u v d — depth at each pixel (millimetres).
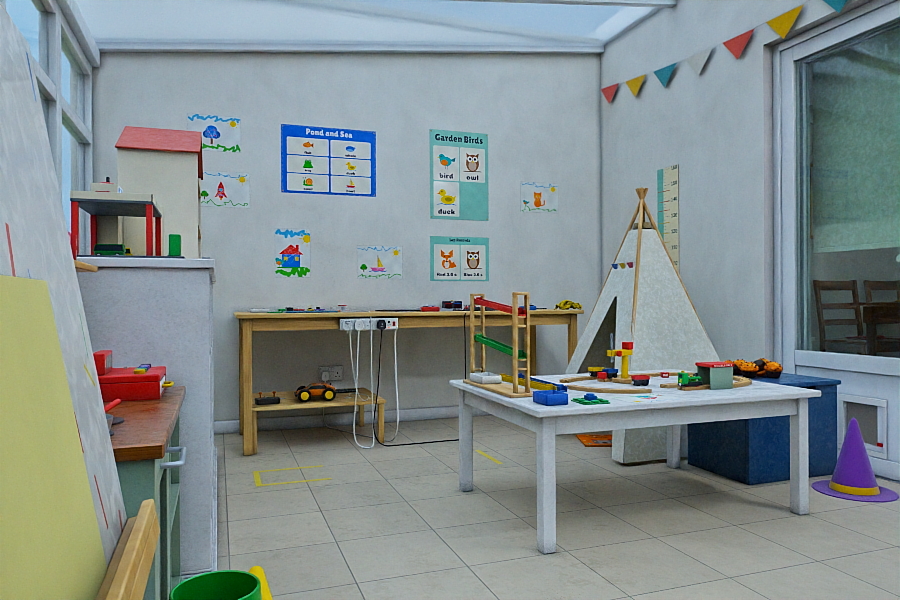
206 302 1776
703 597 1706
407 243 4251
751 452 2729
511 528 2229
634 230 3531
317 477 2888
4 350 339
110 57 3669
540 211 4576
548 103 4598
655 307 3364
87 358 542
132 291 1715
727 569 1881
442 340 4332
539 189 4573
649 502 2505
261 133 3943
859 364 2917
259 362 3939
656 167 4140
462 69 4380
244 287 3910
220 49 3816
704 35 3726
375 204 4180
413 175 4265
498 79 4469
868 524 2248
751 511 2392
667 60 4033
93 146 3640
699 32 3765
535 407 2014
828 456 2874
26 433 348
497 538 2137
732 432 2811
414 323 3610
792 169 3250
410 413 4243
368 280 4164
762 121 3335
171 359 1747
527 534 2172
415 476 2895
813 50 3132
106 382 1458
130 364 1714
